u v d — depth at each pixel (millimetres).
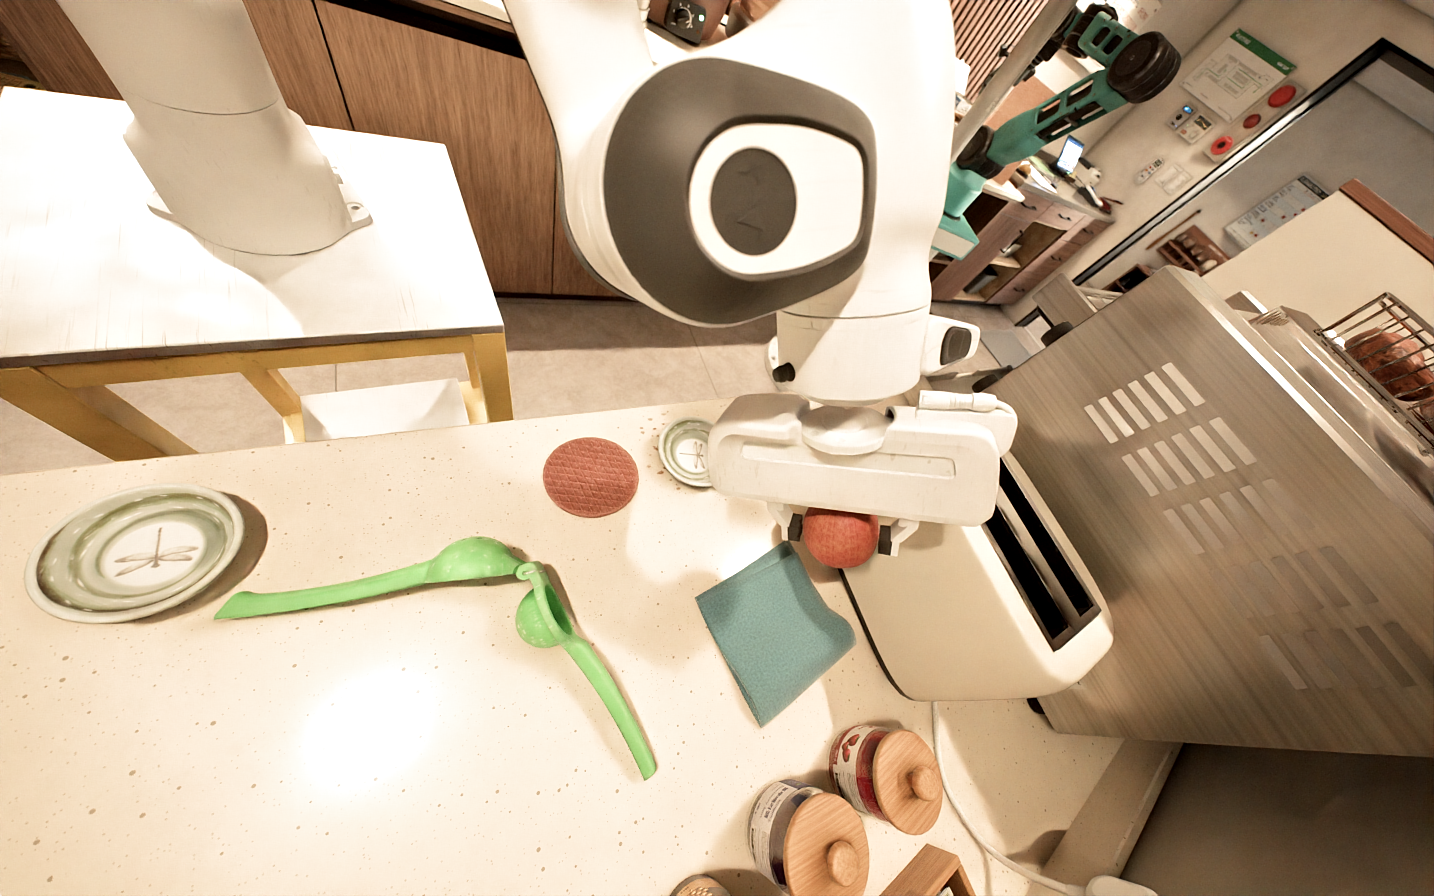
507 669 331
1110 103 932
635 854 308
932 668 404
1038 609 377
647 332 1742
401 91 918
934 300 3064
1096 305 560
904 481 268
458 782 288
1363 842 340
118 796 225
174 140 357
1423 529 272
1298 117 2248
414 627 319
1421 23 1841
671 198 130
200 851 228
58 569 247
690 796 340
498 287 1453
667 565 427
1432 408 371
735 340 1949
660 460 483
